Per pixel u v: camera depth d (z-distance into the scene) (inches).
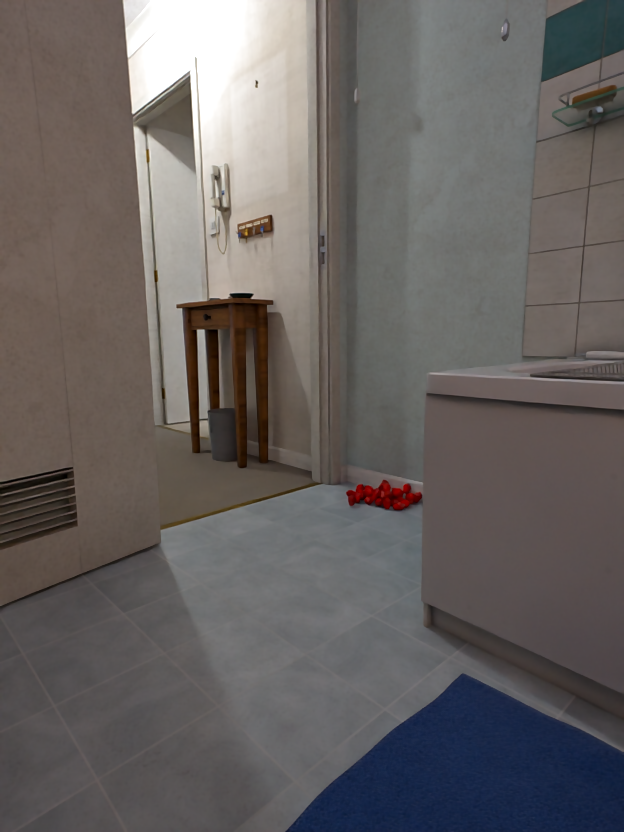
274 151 90.93
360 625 43.27
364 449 82.98
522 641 36.19
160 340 146.87
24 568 48.27
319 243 78.92
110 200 51.92
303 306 89.93
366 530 64.15
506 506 35.83
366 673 37.24
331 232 77.46
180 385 145.24
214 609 46.10
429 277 70.31
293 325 92.50
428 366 72.04
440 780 28.33
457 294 67.46
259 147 93.83
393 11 70.13
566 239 56.71
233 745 31.02
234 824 26.23
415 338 73.13
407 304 73.50
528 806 26.91
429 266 70.12
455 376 37.09
